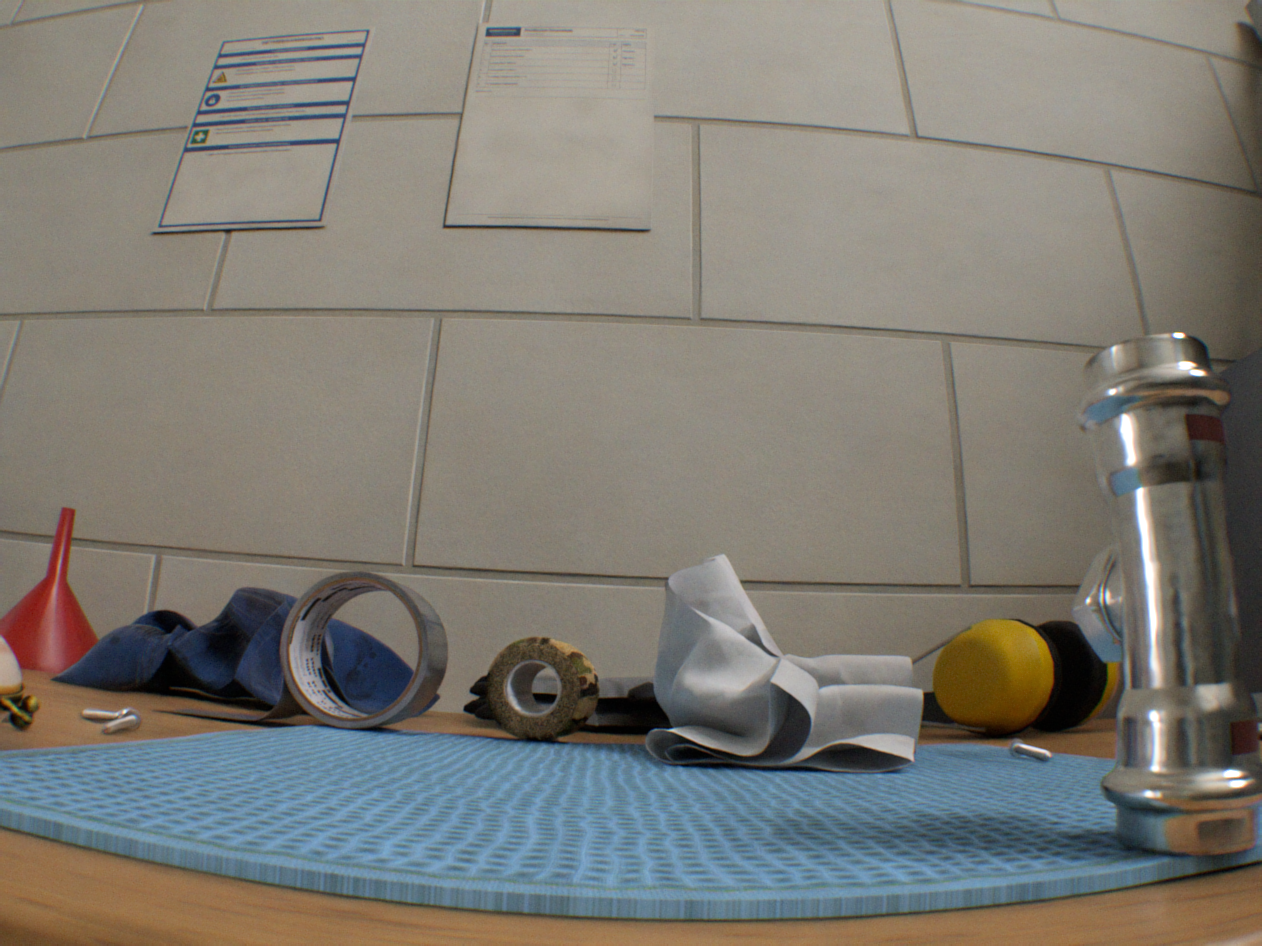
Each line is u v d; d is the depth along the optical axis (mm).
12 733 191
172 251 769
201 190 787
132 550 676
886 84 817
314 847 112
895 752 247
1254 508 566
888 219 762
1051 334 722
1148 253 751
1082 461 683
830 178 777
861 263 747
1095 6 868
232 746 225
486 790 191
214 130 812
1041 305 732
